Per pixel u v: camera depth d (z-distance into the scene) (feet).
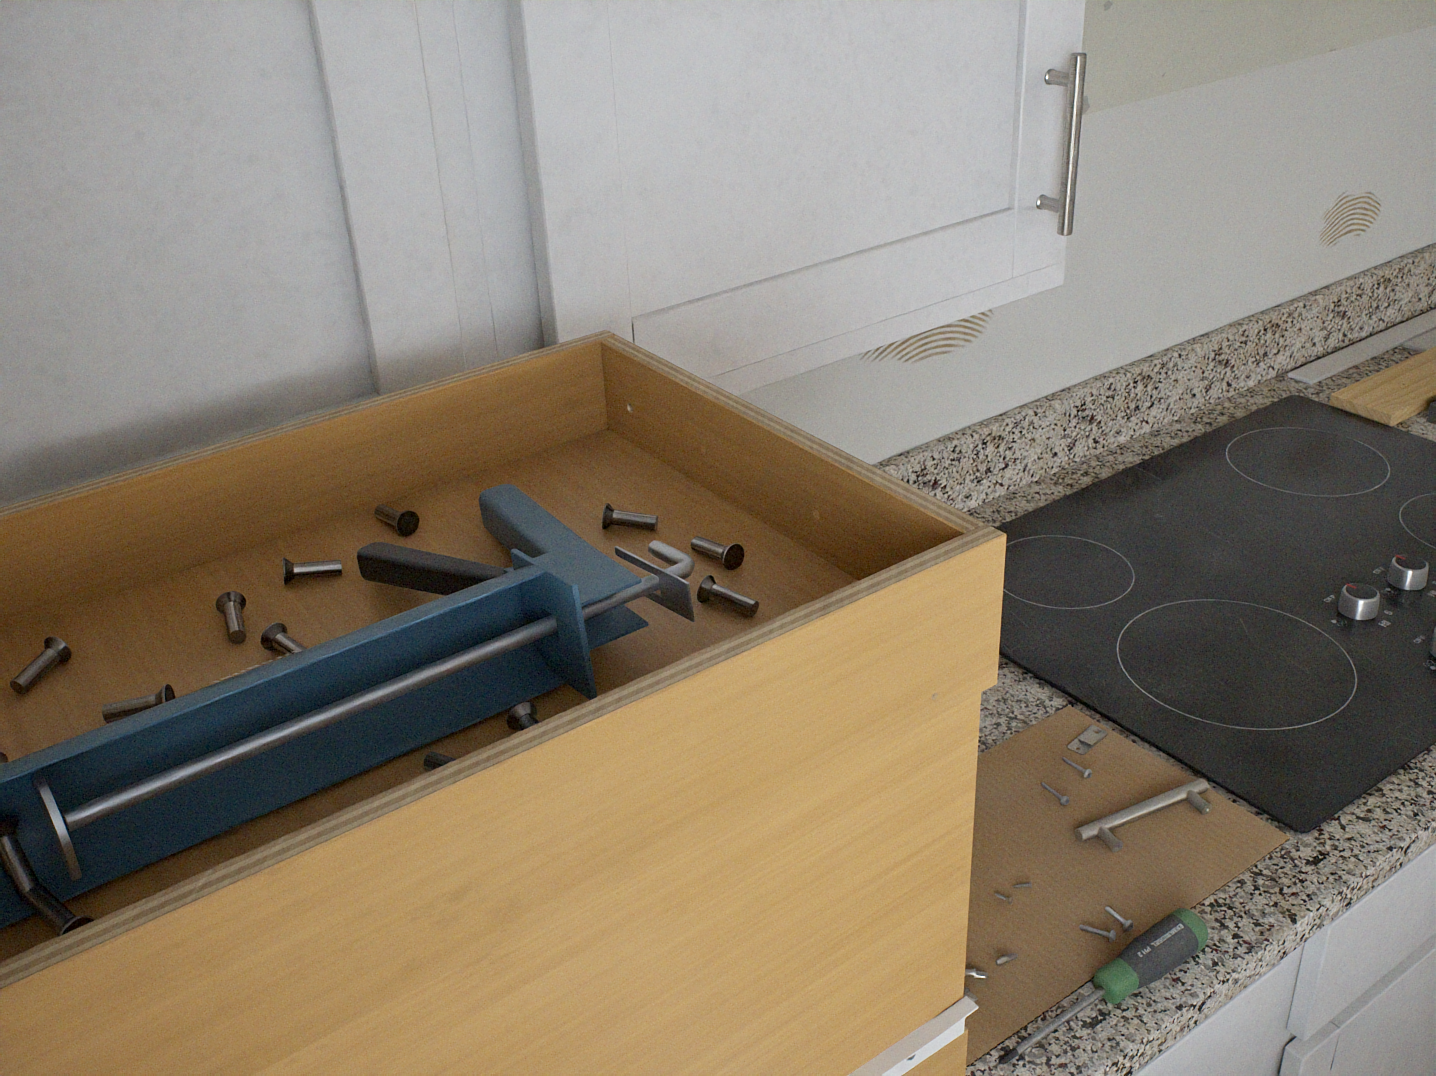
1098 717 4.399
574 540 2.165
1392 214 6.775
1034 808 4.024
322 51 2.429
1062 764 4.188
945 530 2.029
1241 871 3.771
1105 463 5.892
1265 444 5.936
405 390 2.524
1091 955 3.539
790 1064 2.176
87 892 1.702
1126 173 5.492
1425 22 6.327
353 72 2.473
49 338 2.364
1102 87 5.226
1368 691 4.422
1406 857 3.910
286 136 2.472
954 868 2.245
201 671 2.105
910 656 1.958
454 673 1.907
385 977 1.603
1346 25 5.982
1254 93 5.782
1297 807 3.971
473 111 2.712
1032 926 3.631
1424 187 6.857
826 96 3.145
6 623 2.225
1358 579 4.990
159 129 2.344
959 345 5.290
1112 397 5.871
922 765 2.085
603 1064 1.905
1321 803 3.981
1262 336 6.373
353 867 1.516
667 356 3.121
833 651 1.856
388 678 1.954
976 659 2.054
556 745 1.625
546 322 2.946
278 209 2.512
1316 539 5.242
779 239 3.219
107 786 1.765
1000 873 3.801
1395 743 4.196
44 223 2.294
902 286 3.472
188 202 2.415
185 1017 1.459
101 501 2.242
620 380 2.679
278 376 2.629
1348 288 6.657
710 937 1.940
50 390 2.397
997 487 5.639
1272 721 4.312
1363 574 5.017
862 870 2.095
